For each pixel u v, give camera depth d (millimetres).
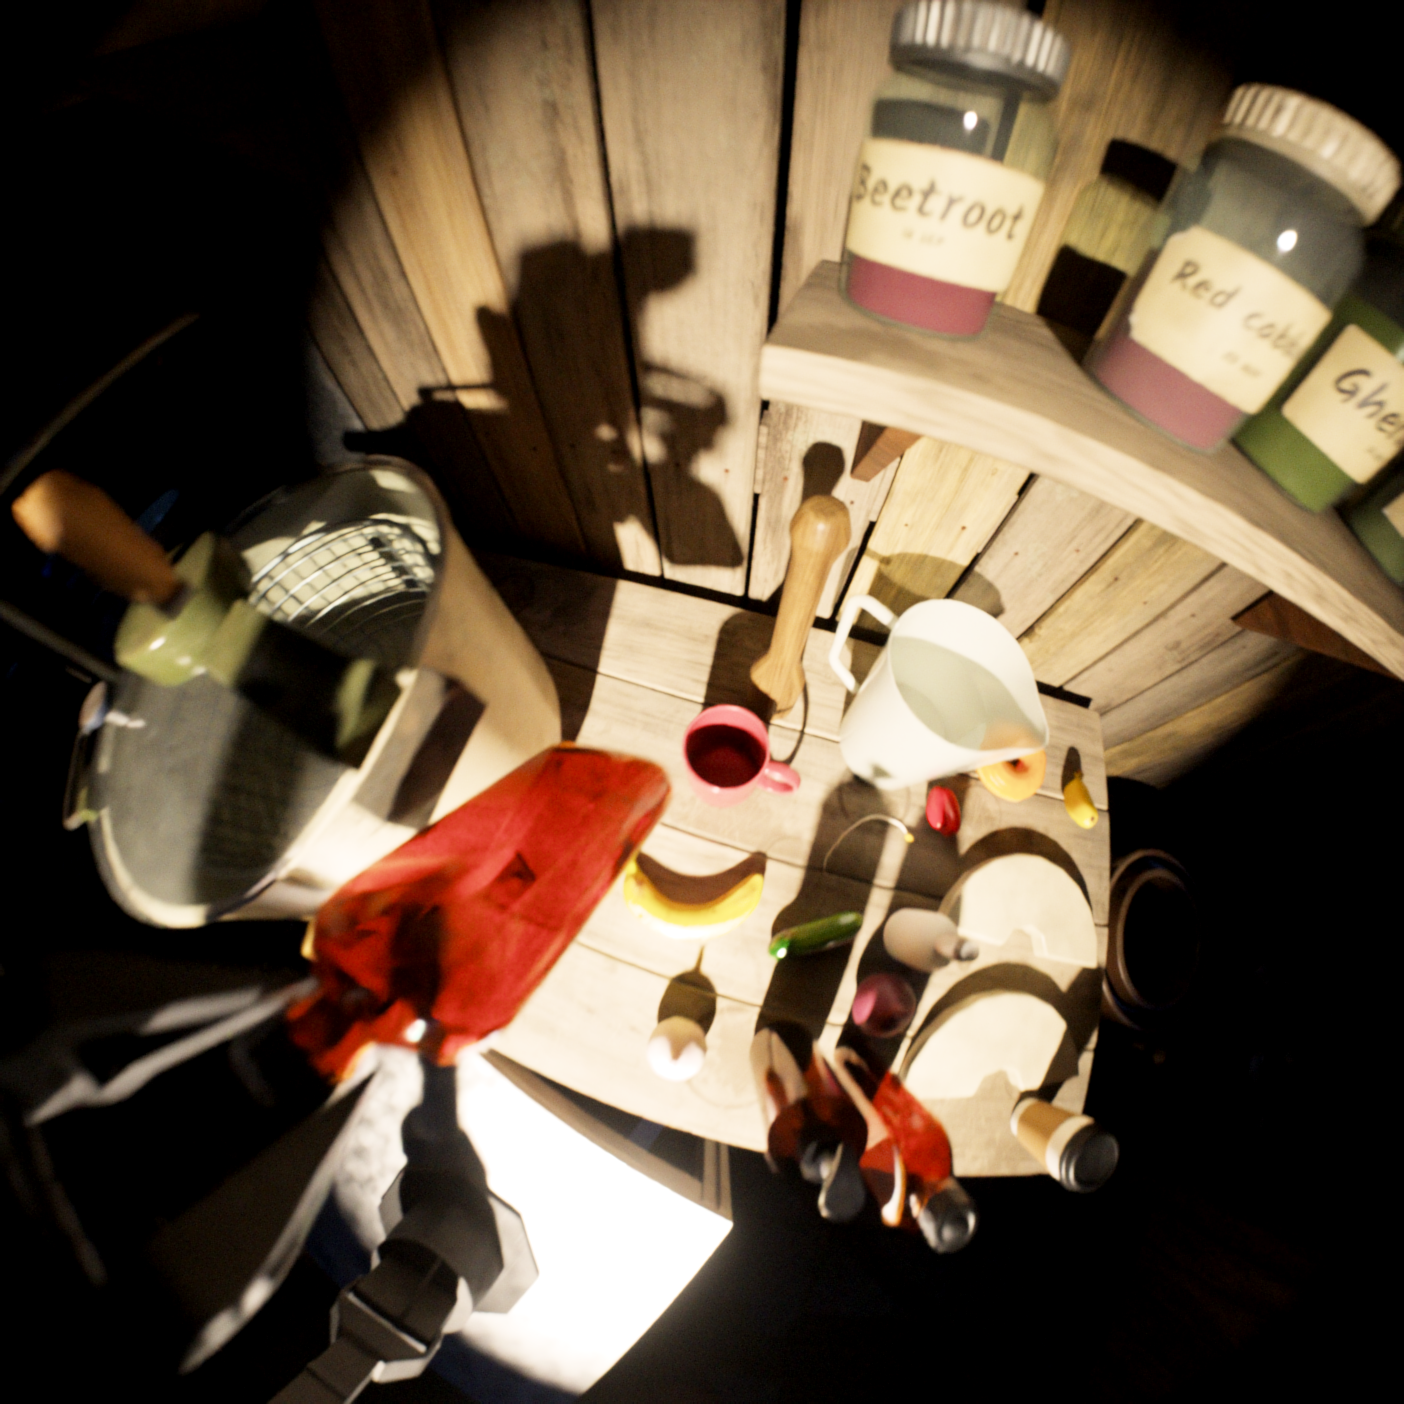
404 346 353
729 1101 291
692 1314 459
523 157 184
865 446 270
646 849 414
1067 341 163
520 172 194
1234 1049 339
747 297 258
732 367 314
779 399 141
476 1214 233
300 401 444
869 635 576
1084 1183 148
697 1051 287
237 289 271
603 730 478
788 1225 607
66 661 177
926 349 130
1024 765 413
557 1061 308
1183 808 679
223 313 301
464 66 122
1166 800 684
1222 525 98
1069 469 117
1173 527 111
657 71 130
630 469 449
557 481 499
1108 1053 626
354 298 300
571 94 145
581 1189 267
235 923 921
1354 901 379
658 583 633
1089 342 171
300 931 946
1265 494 105
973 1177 620
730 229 216
